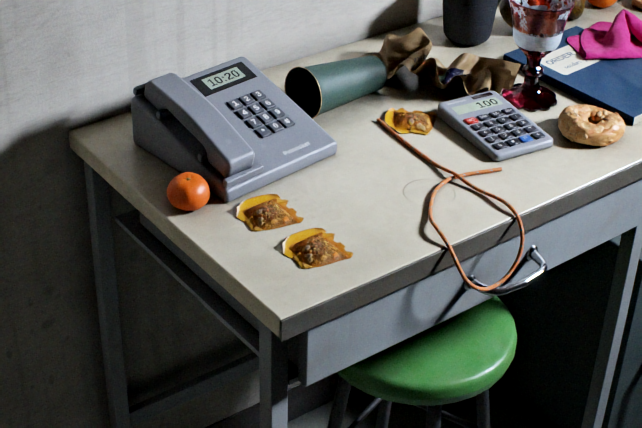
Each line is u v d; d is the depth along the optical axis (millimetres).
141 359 1929
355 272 1381
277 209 1468
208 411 2089
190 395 1980
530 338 2194
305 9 1793
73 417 1896
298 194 1513
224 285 1389
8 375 1772
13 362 1766
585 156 1611
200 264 1423
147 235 1653
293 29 1797
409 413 2265
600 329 2030
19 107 1568
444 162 1587
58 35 1553
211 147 1485
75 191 1691
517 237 1521
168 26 1655
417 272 1412
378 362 1731
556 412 2200
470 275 1495
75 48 1579
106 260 1726
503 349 1766
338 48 1862
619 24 1870
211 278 1539
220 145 1484
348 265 1391
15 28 1508
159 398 1943
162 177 1539
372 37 1899
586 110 1669
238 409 2136
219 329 2008
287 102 1619
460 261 1470
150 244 1636
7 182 1612
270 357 1377
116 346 1818
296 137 1575
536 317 2161
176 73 1702
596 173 1576
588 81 1766
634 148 1634
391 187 1533
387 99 1728
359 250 1417
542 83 1786
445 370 1720
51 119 1608
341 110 1697
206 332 1992
